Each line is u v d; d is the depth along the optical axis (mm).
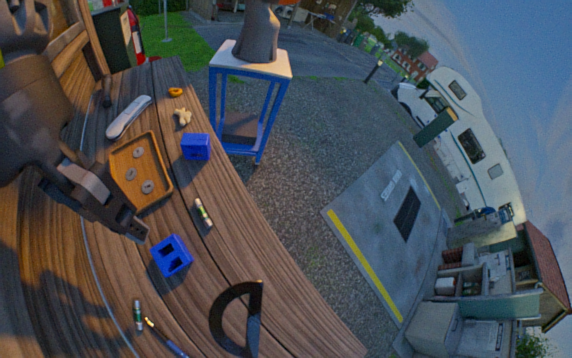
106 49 248
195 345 139
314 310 225
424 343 688
